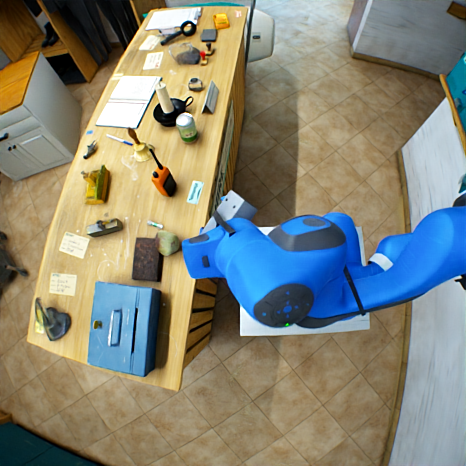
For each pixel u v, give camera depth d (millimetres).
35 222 1924
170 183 852
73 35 1910
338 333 1566
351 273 522
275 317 285
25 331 1651
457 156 1180
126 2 1586
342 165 1921
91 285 823
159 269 824
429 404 1060
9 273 1669
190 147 959
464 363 911
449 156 1256
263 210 1844
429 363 1181
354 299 376
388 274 387
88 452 1364
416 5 1532
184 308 789
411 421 1153
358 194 1843
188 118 866
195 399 1488
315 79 2207
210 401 1481
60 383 1529
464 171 1121
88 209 908
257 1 2699
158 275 812
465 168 1112
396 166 1899
